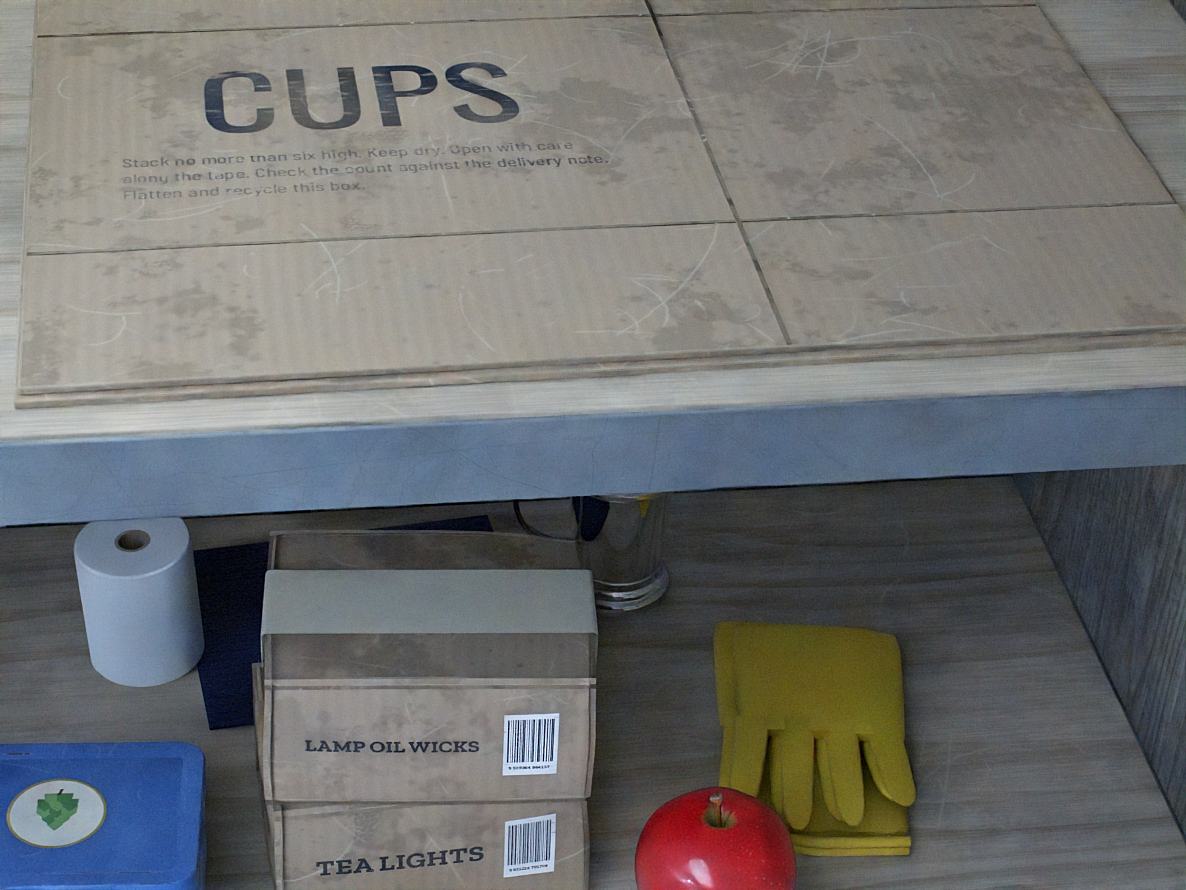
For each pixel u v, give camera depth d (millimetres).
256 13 1178
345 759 1155
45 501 916
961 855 1276
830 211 1045
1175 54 1205
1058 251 1027
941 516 1517
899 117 1119
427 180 1052
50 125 1078
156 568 1312
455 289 981
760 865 1168
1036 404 957
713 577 1458
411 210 1030
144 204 1025
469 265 996
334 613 1166
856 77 1150
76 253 991
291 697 1134
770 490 1532
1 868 1145
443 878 1213
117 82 1114
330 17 1178
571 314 969
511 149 1078
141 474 915
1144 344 982
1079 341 977
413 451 927
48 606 1408
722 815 1188
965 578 1468
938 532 1504
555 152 1077
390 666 1139
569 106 1113
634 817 1289
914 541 1495
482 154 1073
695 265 1004
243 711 1340
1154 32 1225
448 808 1186
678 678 1382
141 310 958
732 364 955
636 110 1113
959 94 1141
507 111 1105
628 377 949
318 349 941
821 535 1496
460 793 1172
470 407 928
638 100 1121
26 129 1090
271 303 966
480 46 1159
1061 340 977
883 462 963
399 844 1193
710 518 1505
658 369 950
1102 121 1125
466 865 1211
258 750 1231
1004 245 1029
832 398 945
